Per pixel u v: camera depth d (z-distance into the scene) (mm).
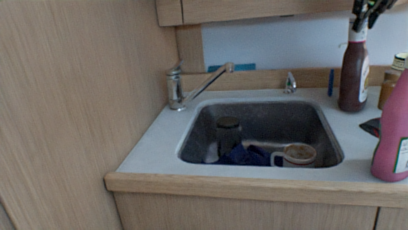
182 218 554
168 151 629
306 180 459
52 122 404
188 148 706
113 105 574
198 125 827
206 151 898
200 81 969
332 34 908
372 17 642
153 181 507
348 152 552
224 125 796
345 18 880
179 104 834
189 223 556
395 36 873
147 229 590
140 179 513
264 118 891
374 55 909
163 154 620
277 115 878
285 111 867
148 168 575
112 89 571
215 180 484
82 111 473
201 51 1019
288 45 953
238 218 522
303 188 445
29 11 363
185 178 498
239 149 823
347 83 676
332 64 949
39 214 367
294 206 483
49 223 384
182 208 542
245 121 909
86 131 484
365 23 642
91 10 501
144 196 549
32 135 367
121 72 609
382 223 460
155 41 814
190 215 545
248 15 774
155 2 818
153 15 801
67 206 433
